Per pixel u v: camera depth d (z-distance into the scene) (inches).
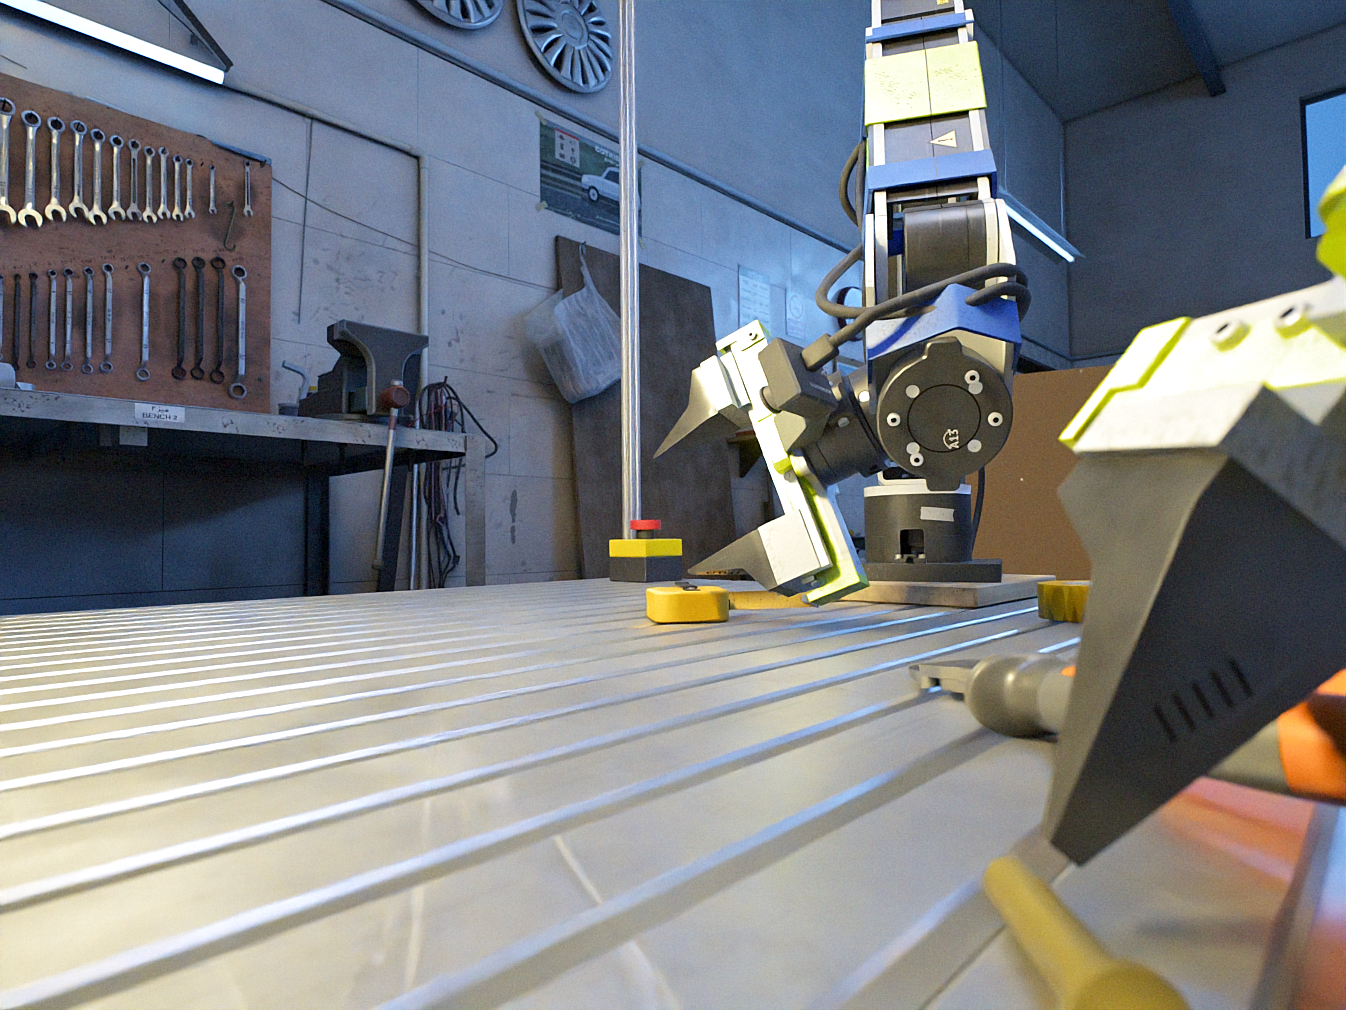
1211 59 205.83
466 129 89.95
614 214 106.24
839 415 16.97
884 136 18.41
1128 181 238.33
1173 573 4.33
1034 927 3.81
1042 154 236.20
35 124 60.24
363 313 80.34
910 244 15.85
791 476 18.09
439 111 87.49
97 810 6.60
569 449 99.36
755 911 4.64
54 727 9.47
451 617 22.57
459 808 6.46
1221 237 221.53
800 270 138.71
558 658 14.44
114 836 5.93
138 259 65.21
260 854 5.56
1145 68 222.63
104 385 63.22
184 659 15.01
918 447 14.86
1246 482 4.33
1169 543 4.38
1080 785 4.38
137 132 65.46
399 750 8.54
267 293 72.51
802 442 17.42
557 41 98.14
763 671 13.36
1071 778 4.42
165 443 58.10
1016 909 4.05
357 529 79.13
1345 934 5.20
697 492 110.35
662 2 115.50
